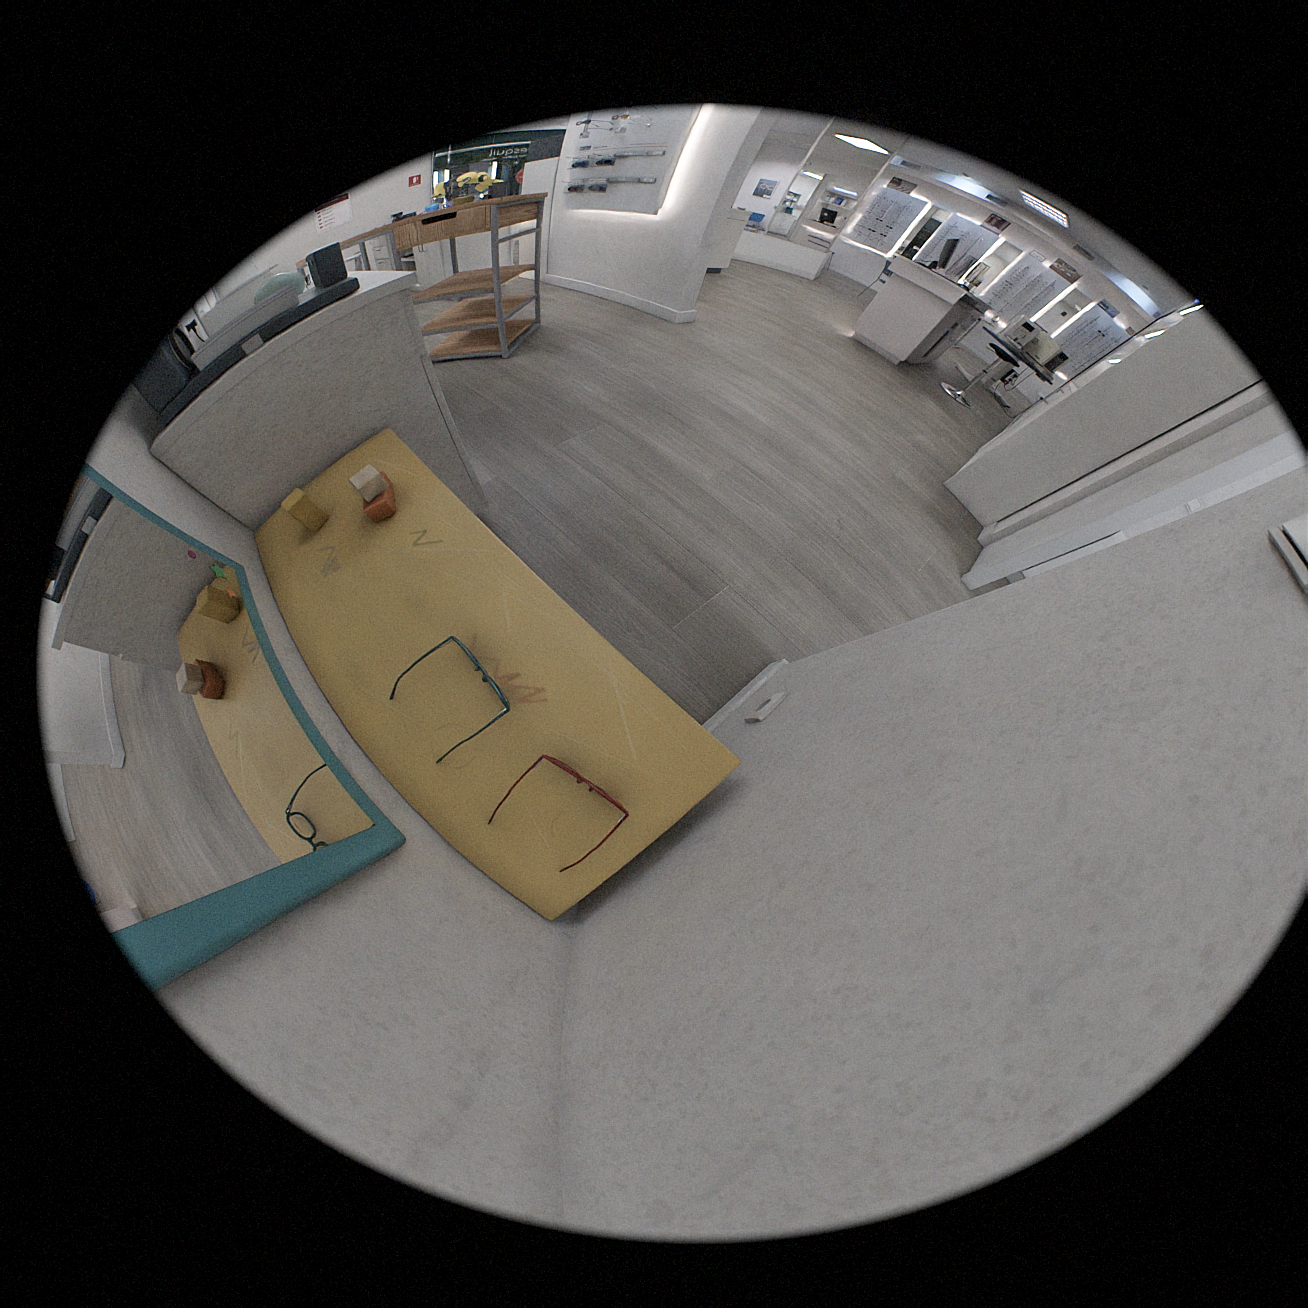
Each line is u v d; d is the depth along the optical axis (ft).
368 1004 0.281
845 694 1.593
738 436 3.993
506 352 3.424
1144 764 0.289
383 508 1.192
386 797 1.037
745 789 1.486
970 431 5.850
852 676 1.717
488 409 3.332
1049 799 0.423
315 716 0.958
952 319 4.106
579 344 3.851
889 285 3.670
